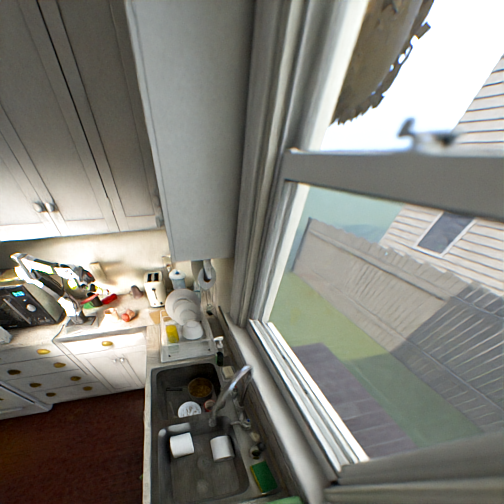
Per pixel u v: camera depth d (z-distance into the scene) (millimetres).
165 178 538
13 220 908
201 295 1538
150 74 405
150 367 1033
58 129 729
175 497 808
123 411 1892
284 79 365
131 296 1550
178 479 852
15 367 1372
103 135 761
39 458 1614
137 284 1541
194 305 1066
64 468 1558
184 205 596
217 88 435
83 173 832
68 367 1483
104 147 786
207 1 357
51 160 786
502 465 194
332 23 310
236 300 825
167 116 453
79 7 565
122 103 711
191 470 875
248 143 489
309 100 377
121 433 1744
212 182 565
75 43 606
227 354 1088
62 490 1456
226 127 485
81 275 1023
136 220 998
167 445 912
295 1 307
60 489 1461
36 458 1614
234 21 377
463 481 213
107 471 1537
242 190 567
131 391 2049
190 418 828
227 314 987
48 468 1561
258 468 663
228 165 542
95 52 624
